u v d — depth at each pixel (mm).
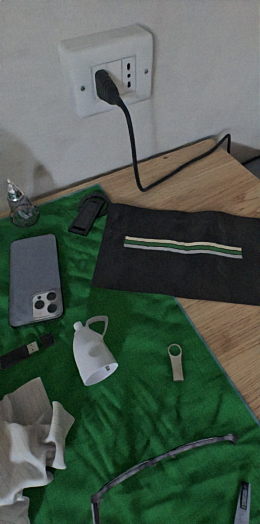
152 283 402
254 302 388
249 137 707
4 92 387
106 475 287
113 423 312
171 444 300
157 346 358
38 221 481
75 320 380
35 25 351
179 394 327
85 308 389
